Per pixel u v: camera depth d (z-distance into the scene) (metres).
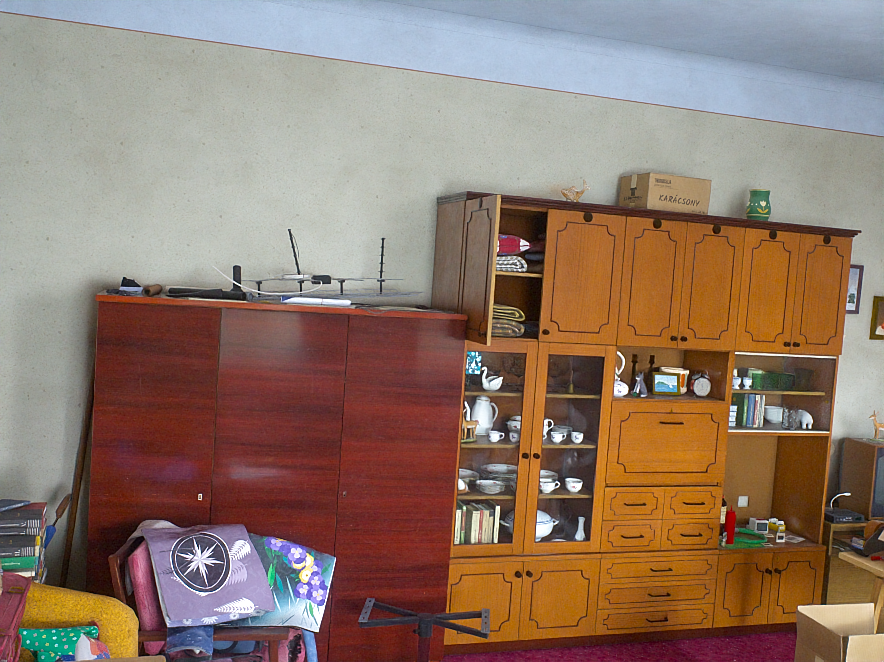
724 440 4.665
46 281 4.029
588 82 4.761
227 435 3.736
